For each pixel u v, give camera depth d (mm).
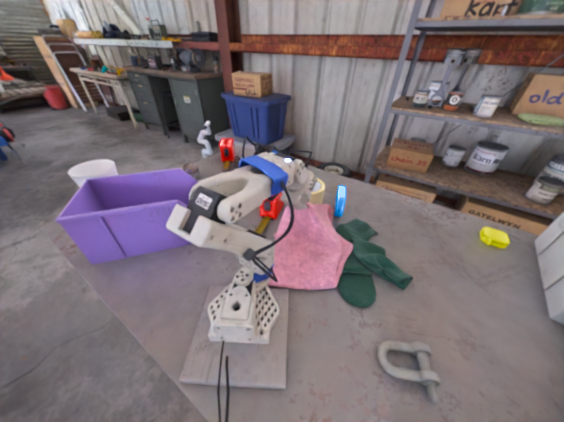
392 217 580
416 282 421
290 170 280
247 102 1993
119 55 3941
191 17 2722
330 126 2395
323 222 458
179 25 2897
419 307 381
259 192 226
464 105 1445
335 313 370
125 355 1043
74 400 910
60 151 2911
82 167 535
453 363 314
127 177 494
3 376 970
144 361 1025
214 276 423
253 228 535
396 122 1826
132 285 405
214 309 338
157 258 456
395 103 1454
